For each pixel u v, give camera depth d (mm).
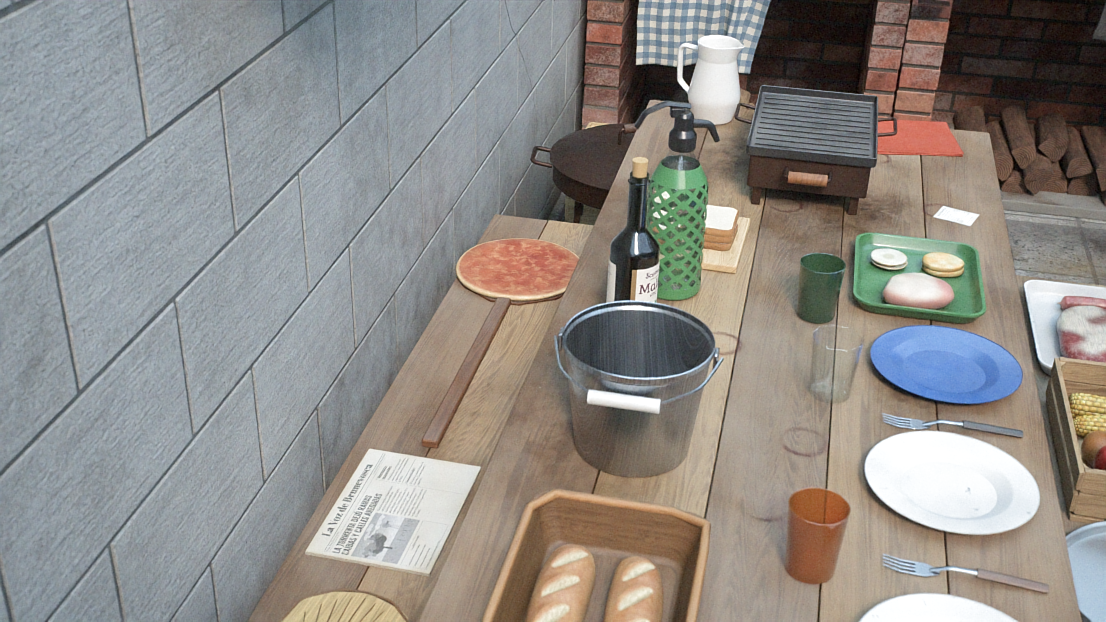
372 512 2105
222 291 1825
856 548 1616
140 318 1604
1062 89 4678
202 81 1684
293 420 2157
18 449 1382
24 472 1400
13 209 1318
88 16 1407
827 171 2407
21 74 1303
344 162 2237
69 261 1432
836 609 1521
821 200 2507
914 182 2591
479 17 2989
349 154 2257
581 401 1696
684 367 1791
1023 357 2021
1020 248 4013
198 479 1827
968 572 1565
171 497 1751
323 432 2309
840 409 1883
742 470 1750
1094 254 3990
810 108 2629
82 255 1456
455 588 1534
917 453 1773
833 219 2435
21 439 1385
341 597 1934
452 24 2777
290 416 2142
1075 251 4004
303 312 2139
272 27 1876
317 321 2209
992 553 1615
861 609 1522
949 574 1580
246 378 1945
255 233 1910
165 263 1650
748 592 1542
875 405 1895
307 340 2174
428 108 2685
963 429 1847
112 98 1476
